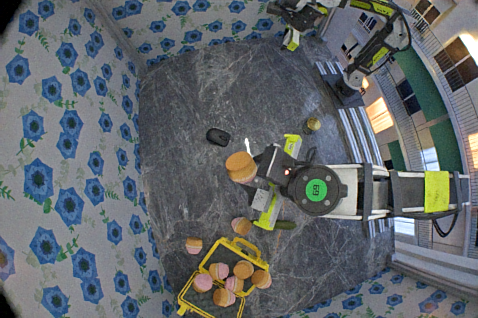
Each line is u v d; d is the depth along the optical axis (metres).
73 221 0.219
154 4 0.370
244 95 0.657
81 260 0.200
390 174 0.183
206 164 0.607
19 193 0.088
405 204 0.173
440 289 0.196
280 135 0.632
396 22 0.213
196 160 0.609
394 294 0.349
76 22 0.182
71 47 0.202
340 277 0.540
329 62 0.672
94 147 0.344
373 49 0.353
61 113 0.216
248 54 0.697
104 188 0.362
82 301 0.142
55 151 0.199
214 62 0.685
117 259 0.321
